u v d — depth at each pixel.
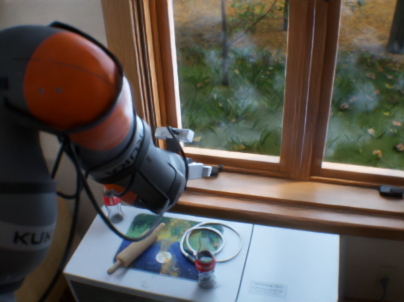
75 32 0.518
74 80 0.456
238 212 1.403
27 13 1.216
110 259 1.184
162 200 0.796
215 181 1.491
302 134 1.364
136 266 1.160
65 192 1.662
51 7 1.185
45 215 0.513
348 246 1.455
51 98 0.454
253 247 1.202
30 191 0.494
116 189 0.831
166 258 1.181
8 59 0.465
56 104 0.457
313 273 1.110
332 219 1.337
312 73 1.232
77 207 0.537
